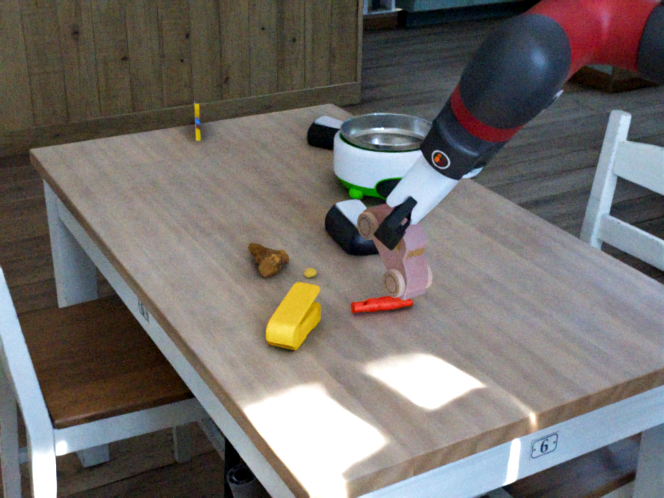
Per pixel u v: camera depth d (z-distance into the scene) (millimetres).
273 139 2034
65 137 4142
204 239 1586
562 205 3692
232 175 1845
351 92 4761
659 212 3649
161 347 1490
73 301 2040
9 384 1943
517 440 1203
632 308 1402
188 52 4280
